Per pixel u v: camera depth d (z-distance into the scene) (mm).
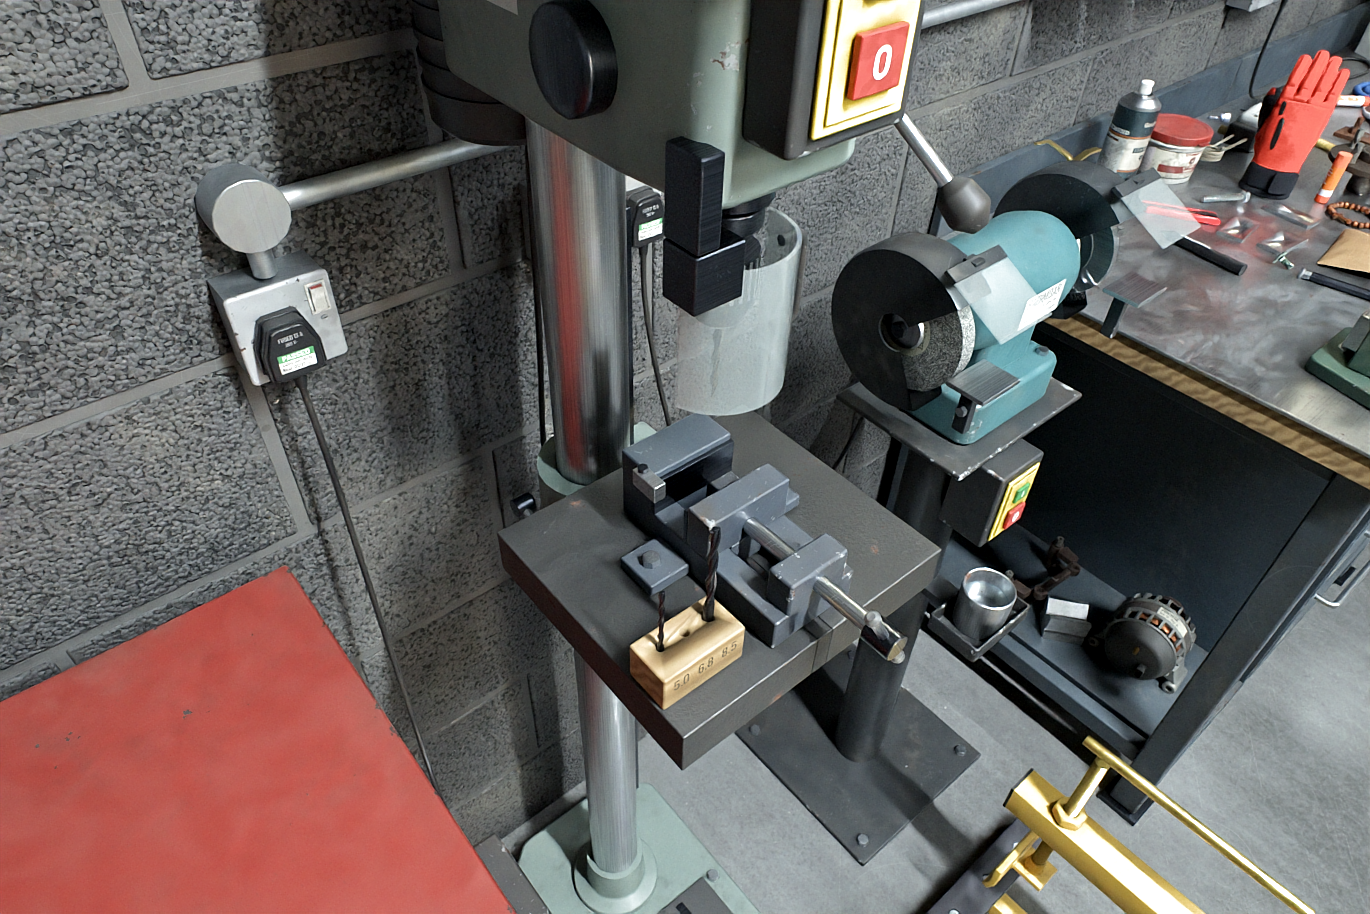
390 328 883
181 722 718
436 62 656
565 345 751
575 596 706
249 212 697
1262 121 1539
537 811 1641
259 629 786
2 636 797
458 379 973
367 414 921
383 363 900
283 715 725
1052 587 1850
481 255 907
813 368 1428
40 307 677
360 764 695
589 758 1213
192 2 634
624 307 752
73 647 851
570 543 747
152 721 718
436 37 641
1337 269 1380
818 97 428
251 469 868
